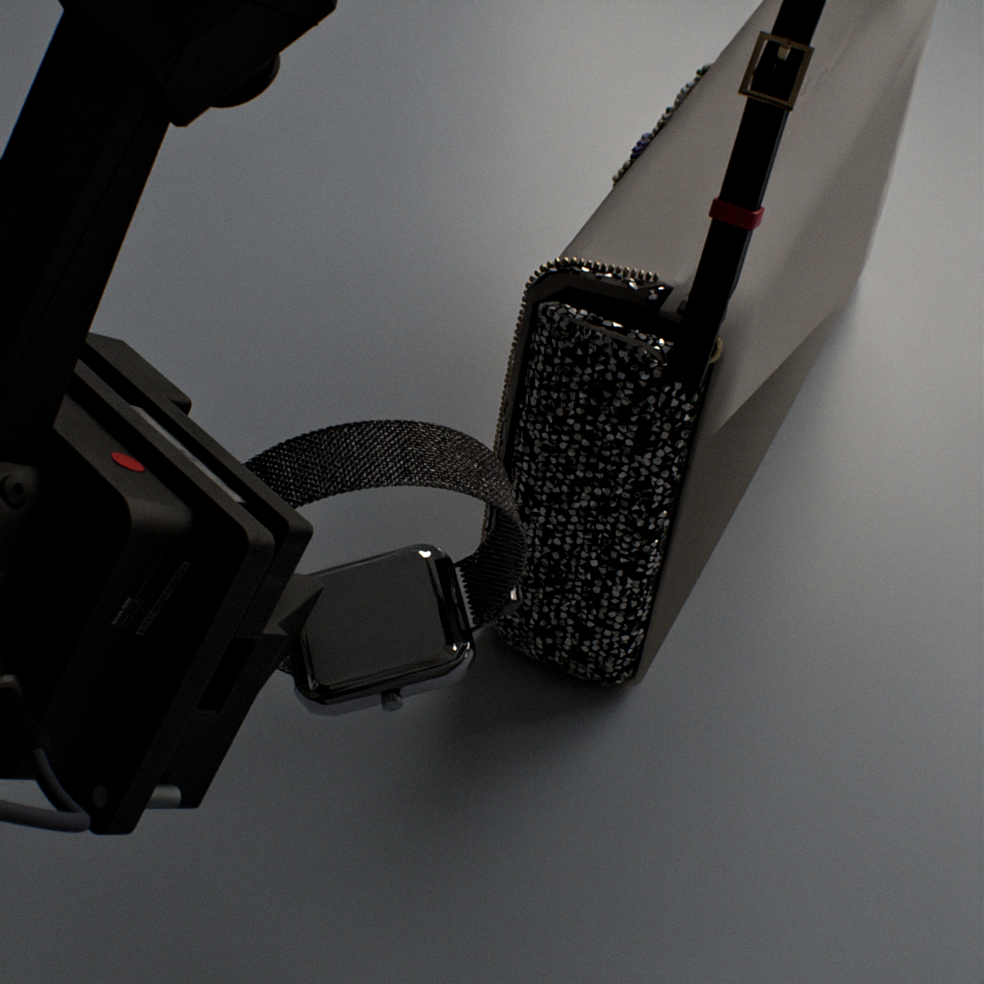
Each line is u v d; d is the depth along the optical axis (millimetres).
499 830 460
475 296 632
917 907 453
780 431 593
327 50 756
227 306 615
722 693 503
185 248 638
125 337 597
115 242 304
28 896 430
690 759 484
